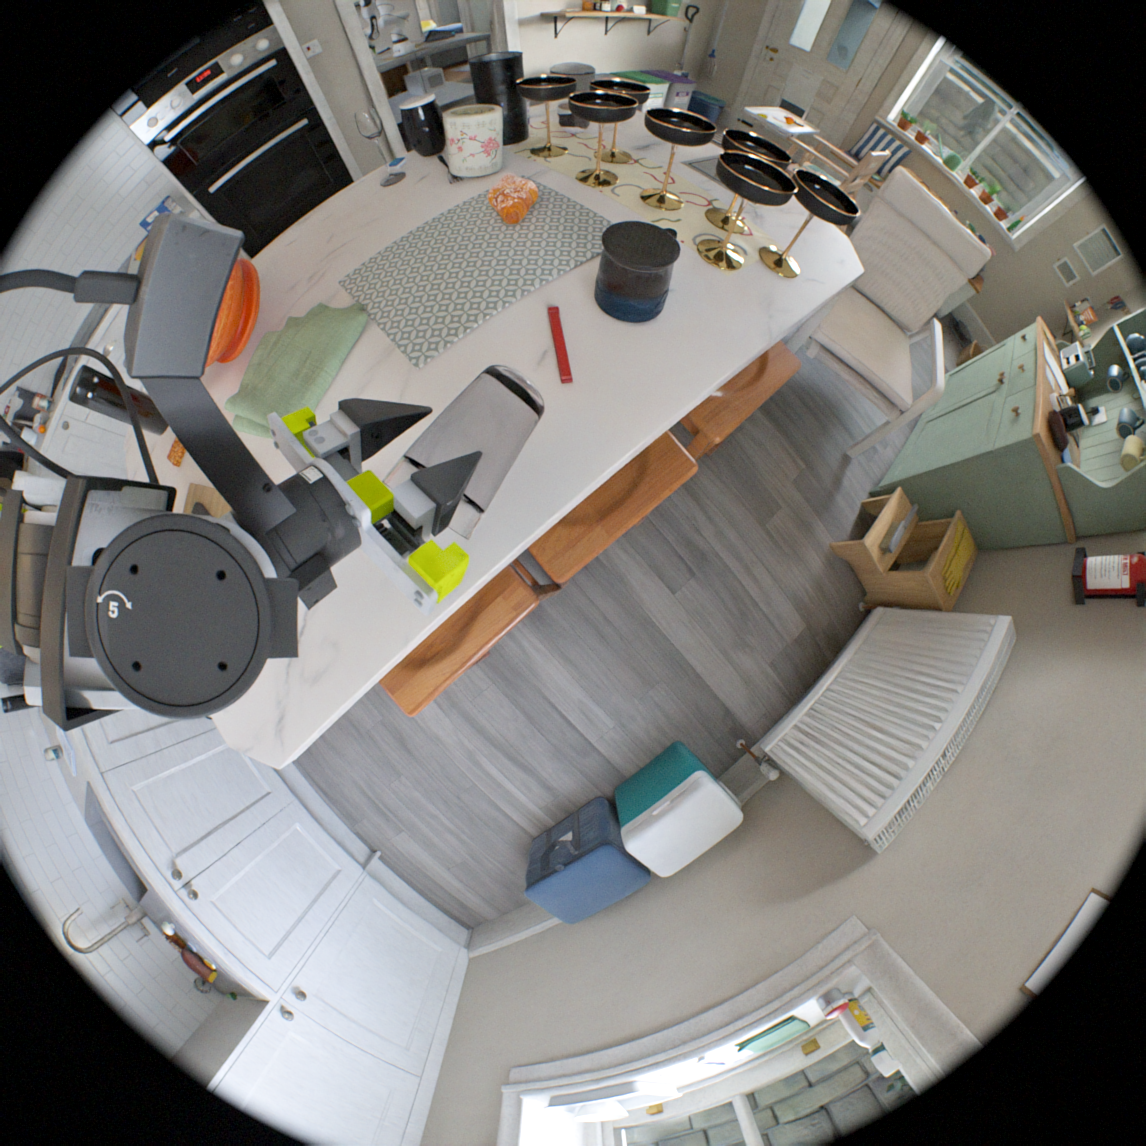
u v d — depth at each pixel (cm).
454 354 36.5
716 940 58.0
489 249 37.0
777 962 41.1
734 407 63.1
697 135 23.5
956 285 61.3
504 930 104.3
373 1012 46.0
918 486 99.6
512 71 23.1
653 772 112.7
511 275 36.6
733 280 37.6
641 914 82.6
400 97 130.4
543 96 26.0
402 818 118.8
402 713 122.2
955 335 137.6
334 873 90.1
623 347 36.6
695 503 127.6
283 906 61.3
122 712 55.2
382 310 36.4
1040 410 41.5
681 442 129.2
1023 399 51.9
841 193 23.3
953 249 50.9
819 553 126.6
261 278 38.2
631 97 23.7
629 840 87.6
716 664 123.8
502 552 35.1
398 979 65.6
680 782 97.2
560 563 61.0
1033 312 71.7
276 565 12.2
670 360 36.5
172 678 5.2
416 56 72.7
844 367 95.7
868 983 25.2
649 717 122.5
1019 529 61.6
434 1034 49.0
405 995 60.3
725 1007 35.8
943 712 55.8
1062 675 30.6
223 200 49.8
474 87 26.0
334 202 39.5
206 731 86.7
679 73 103.2
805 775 80.0
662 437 62.6
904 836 46.4
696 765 100.6
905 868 39.3
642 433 35.9
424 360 35.8
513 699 122.8
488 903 115.8
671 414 36.1
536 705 122.7
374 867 110.9
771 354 64.1
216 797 72.3
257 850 70.8
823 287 37.9
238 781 85.8
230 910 44.3
